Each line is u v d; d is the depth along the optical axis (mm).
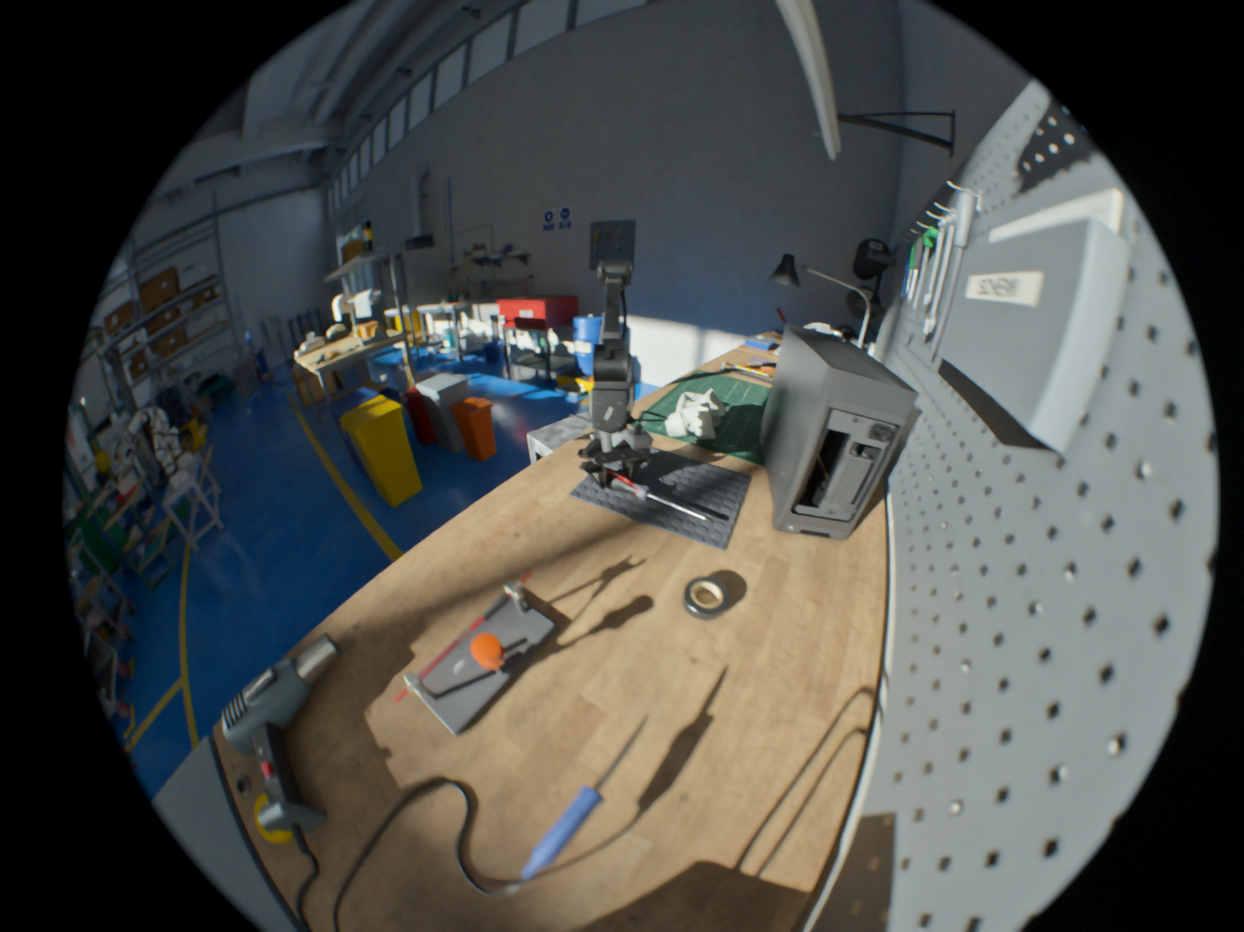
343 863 123
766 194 1892
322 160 4042
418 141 2776
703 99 1503
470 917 128
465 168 2875
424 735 284
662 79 1463
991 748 92
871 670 372
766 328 2601
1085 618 90
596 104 1836
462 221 3469
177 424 2721
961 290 258
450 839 196
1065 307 77
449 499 1951
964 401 300
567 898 168
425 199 3495
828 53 742
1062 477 112
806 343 498
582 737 316
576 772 283
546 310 2957
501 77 1767
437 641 386
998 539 179
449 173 3016
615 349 585
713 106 1523
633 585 490
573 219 2820
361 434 1464
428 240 3858
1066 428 105
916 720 185
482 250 3471
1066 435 107
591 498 633
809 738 310
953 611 212
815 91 323
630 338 3377
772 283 2343
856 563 532
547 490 651
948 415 347
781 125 1425
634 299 3086
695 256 2529
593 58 1428
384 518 1771
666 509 619
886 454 460
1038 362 116
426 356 4714
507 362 3649
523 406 3031
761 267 2307
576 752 301
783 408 626
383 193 3814
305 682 255
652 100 1656
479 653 307
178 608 796
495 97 2003
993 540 186
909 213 976
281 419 3066
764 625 440
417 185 3139
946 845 70
